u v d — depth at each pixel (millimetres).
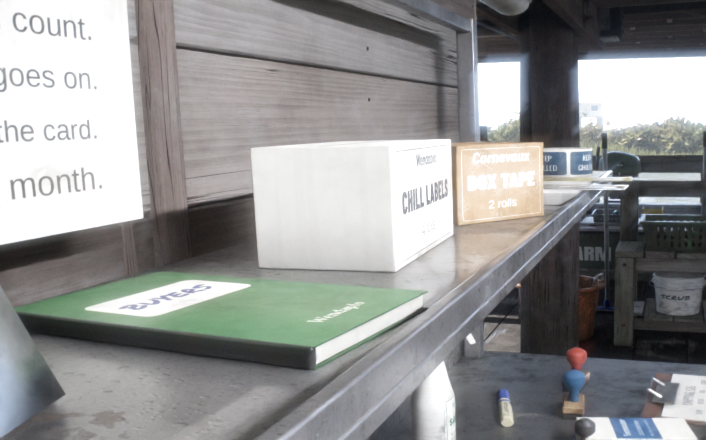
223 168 766
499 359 1445
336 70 1054
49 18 462
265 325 359
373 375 275
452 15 1242
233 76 778
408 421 1149
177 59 689
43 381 271
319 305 397
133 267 639
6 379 254
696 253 3741
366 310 384
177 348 352
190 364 335
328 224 545
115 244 619
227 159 772
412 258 578
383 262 538
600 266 5818
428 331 337
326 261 550
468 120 1381
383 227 534
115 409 281
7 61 433
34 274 539
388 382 290
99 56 505
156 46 649
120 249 625
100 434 257
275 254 561
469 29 1345
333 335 339
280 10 867
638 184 4141
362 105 1101
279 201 553
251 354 334
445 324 362
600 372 1349
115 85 521
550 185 1030
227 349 339
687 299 3849
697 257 3740
